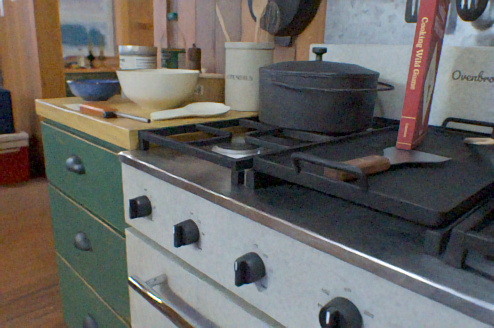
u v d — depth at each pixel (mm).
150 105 1051
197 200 621
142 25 5787
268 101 868
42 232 2374
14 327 1558
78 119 983
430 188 506
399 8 989
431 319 373
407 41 990
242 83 1058
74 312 1300
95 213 1041
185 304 701
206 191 591
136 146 818
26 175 3257
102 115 912
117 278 979
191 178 634
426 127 809
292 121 832
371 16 1047
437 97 885
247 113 1052
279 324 550
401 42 1001
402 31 994
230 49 1055
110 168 897
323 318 440
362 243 432
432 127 902
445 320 363
